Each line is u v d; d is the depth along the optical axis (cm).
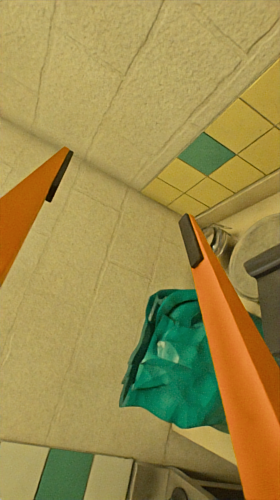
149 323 49.8
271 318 31.2
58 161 9.0
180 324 46.0
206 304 8.7
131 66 50.1
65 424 58.2
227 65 46.0
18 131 71.2
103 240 74.1
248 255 58.3
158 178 75.7
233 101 51.0
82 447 58.6
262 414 5.7
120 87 54.4
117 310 70.6
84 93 57.7
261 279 34.9
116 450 61.5
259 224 58.5
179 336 45.3
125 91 55.0
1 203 5.8
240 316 7.8
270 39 41.3
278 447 5.2
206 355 44.3
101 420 61.7
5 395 54.7
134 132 63.9
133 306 73.0
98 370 64.4
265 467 5.2
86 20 45.1
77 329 64.7
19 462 52.3
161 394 45.5
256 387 6.1
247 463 5.6
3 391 54.8
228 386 6.7
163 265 81.1
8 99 64.2
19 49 52.4
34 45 51.0
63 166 9.1
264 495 5.1
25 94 61.7
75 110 62.3
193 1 39.5
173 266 82.7
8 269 5.4
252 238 59.3
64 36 48.2
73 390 60.7
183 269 84.1
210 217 84.9
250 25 40.4
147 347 49.0
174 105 55.1
